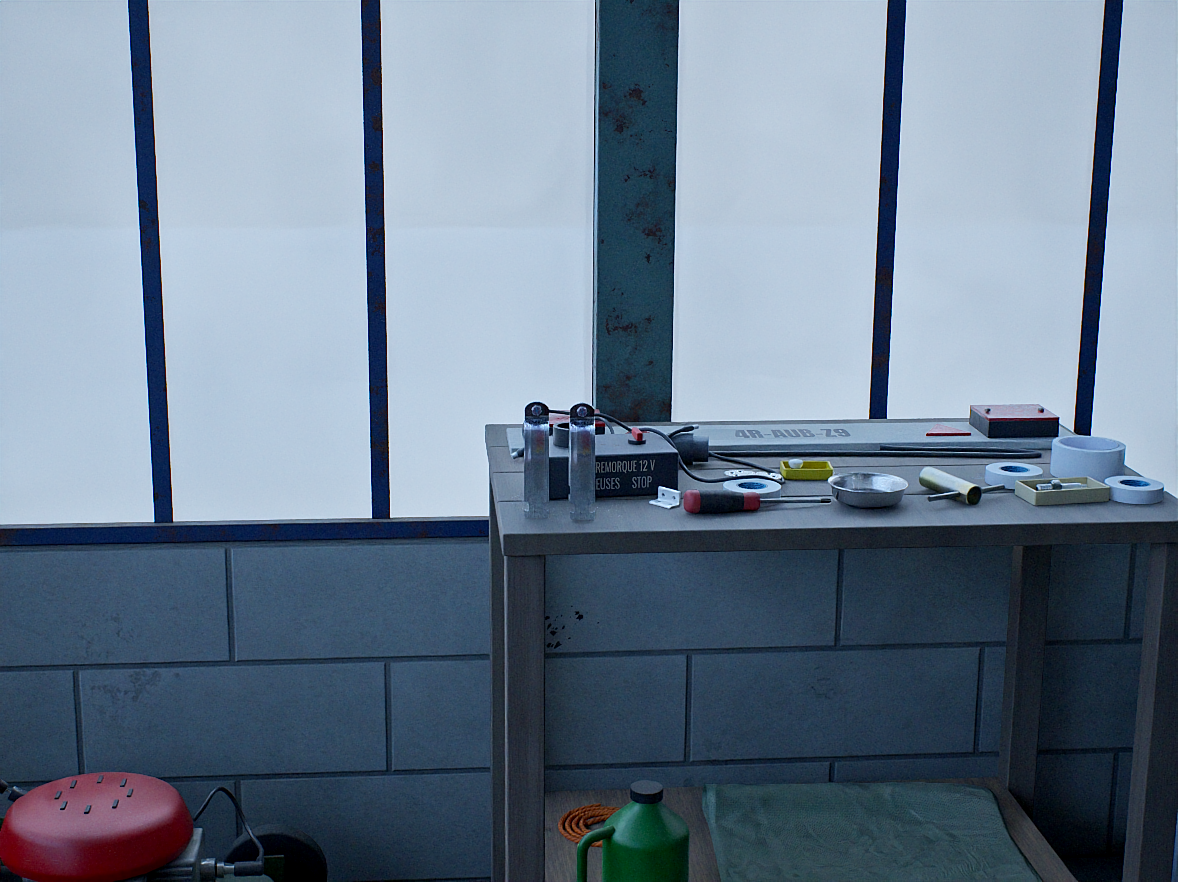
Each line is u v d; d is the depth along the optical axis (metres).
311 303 2.808
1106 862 3.097
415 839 2.988
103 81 2.701
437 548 2.874
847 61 2.798
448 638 2.911
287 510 2.882
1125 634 3.022
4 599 2.827
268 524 2.860
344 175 2.767
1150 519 2.298
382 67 2.734
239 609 2.867
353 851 2.983
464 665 2.925
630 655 2.948
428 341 2.839
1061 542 2.285
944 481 2.389
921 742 3.033
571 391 2.880
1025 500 2.383
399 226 2.793
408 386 2.853
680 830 2.494
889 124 2.819
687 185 2.820
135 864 2.441
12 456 2.820
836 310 2.889
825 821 2.806
